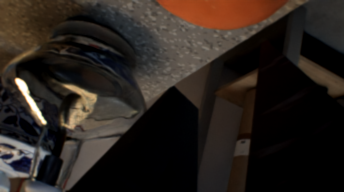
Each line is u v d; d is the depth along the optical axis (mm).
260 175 54
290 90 68
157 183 97
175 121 102
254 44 1900
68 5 257
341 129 52
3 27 302
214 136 1989
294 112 62
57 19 275
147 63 298
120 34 272
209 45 259
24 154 317
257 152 59
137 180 87
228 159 1992
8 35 311
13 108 318
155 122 96
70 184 1649
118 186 83
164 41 267
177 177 97
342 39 1721
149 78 317
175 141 100
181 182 98
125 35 272
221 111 2040
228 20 141
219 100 2050
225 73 2105
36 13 275
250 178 55
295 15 1560
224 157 1985
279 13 217
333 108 56
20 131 312
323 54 1841
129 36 272
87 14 261
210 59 273
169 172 96
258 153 59
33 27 292
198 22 147
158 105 100
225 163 1980
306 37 1766
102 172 86
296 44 1526
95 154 1720
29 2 265
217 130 2004
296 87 67
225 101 2064
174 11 146
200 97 2007
